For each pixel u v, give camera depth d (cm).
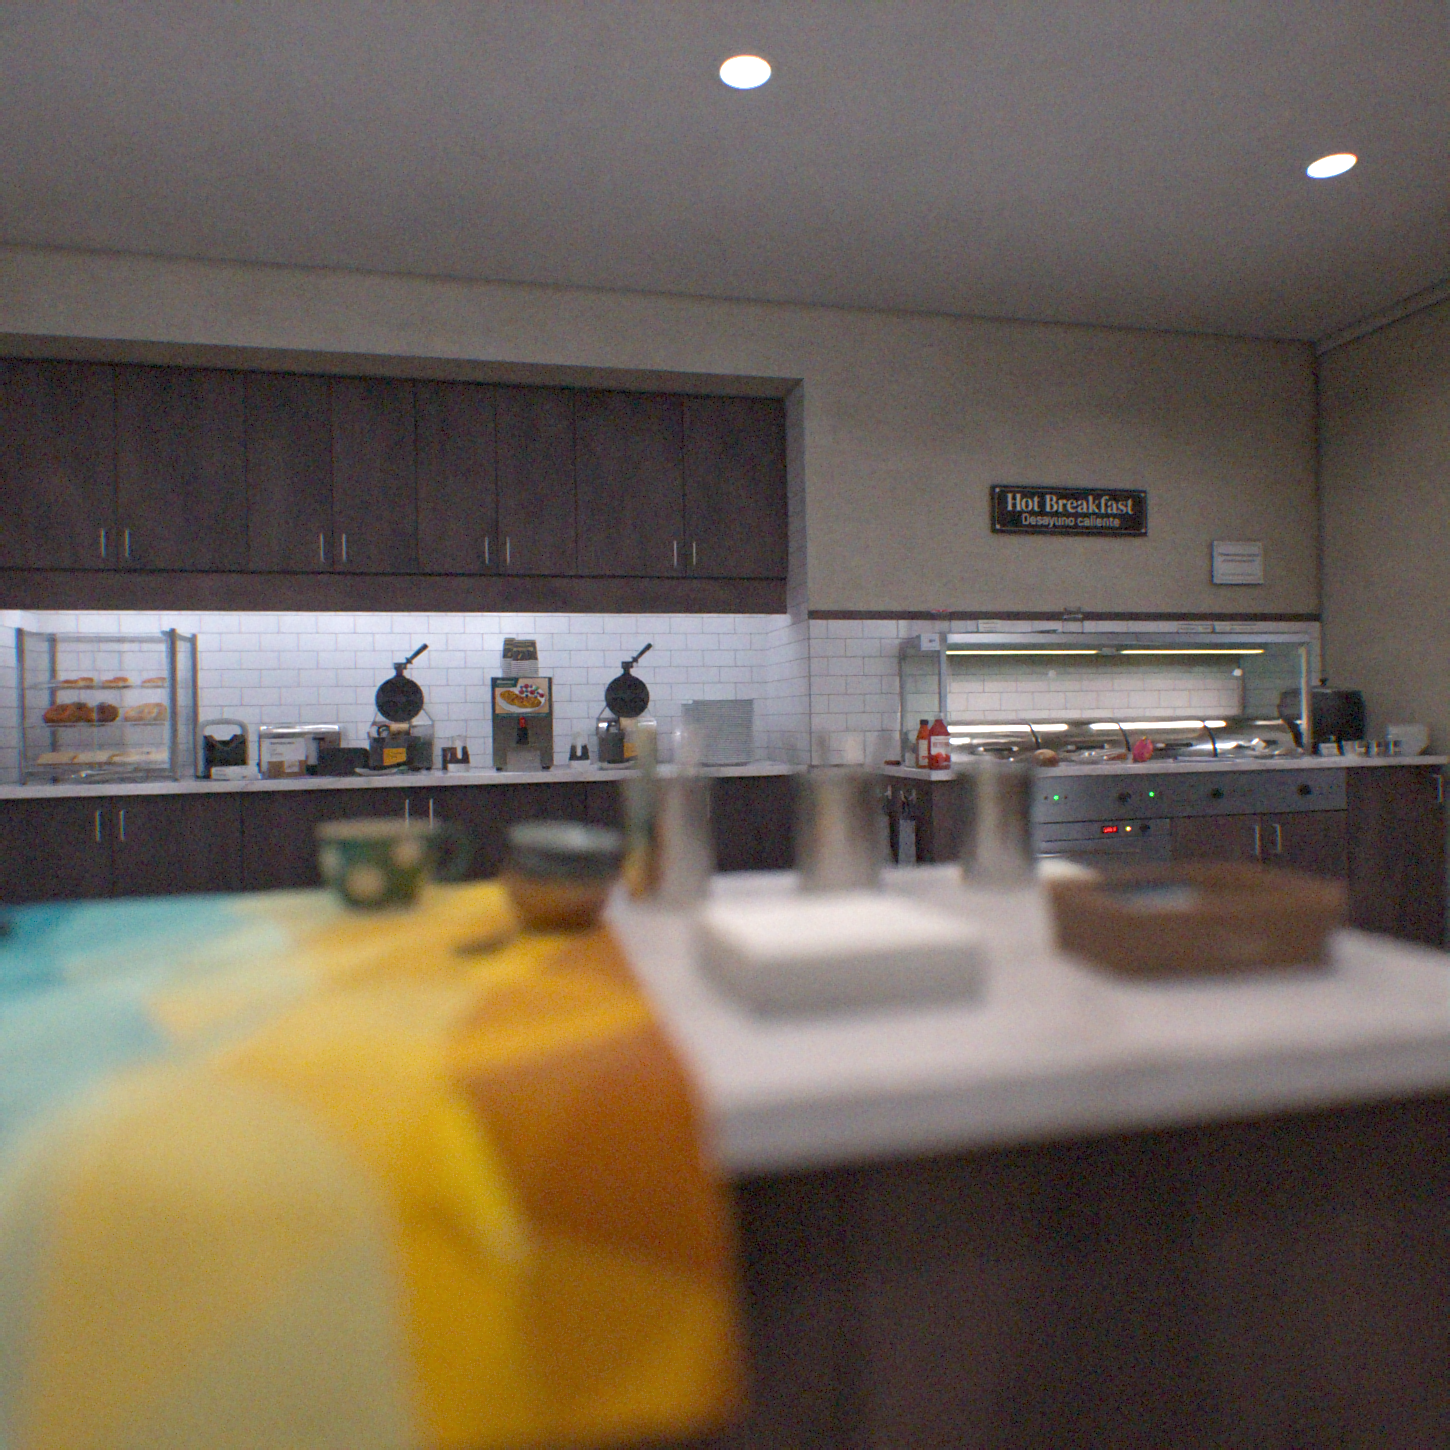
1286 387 482.0
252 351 387.7
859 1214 60.6
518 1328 47.2
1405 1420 69.2
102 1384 43.5
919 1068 58.3
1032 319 452.7
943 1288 61.8
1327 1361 67.8
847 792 110.9
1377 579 454.8
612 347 412.2
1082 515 456.5
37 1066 60.3
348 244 370.7
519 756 433.2
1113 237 375.9
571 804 416.0
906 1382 61.3
